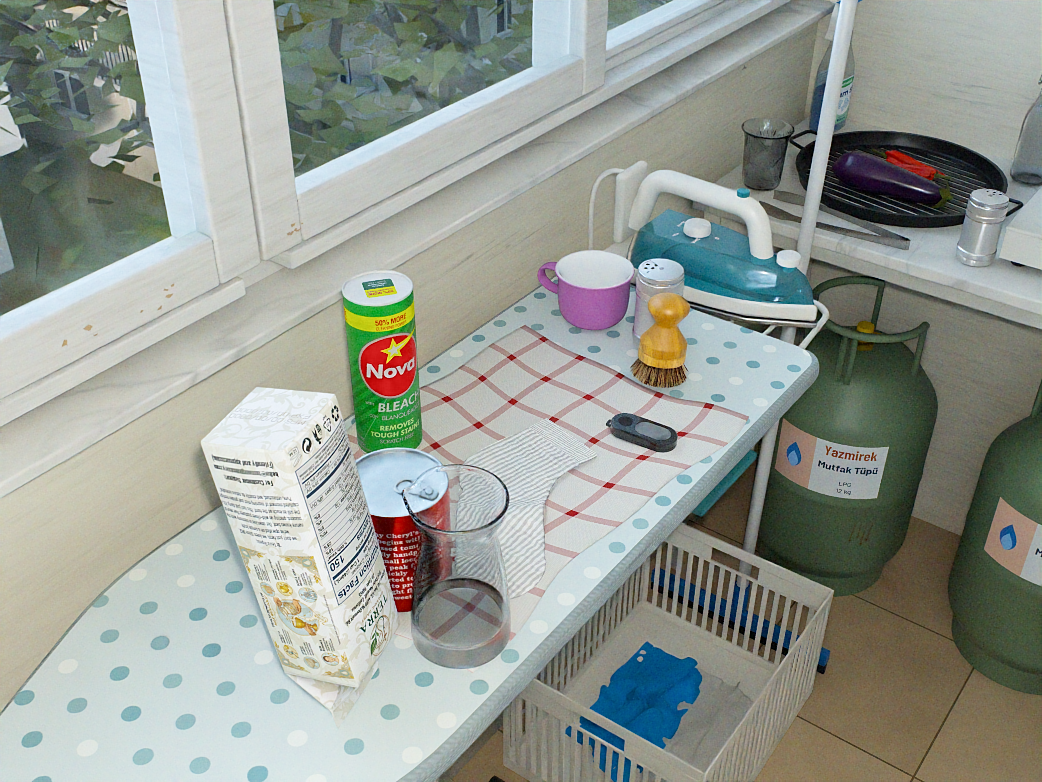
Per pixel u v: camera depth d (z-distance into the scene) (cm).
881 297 207.5
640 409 122.4
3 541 99.6
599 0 144.9
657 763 164.9
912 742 194.5
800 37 199.9
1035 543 183.8
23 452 94.6
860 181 181.7
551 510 109.2
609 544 105.5
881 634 214.3
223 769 85.5
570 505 109.8
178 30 95.8
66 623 108.9
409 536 93.4
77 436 96.4
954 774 189.3
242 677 92.7
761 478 195.3
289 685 92.0
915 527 238.5
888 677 206.0
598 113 154.4
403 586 96.5
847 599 221.6
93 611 98.5
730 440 118.0
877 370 198.3
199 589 100.7
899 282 169.7
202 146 101.9
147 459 110.0
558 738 194.5
